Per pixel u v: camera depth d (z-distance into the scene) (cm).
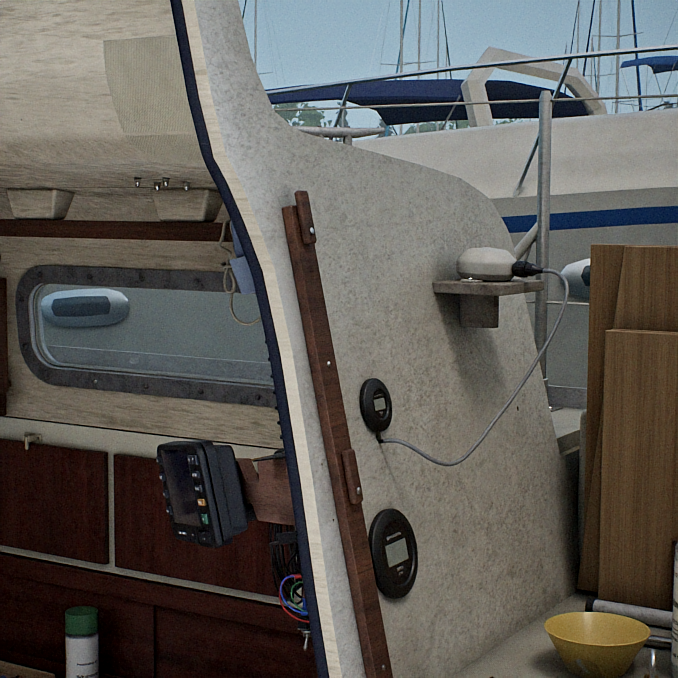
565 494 223.5
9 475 285.3
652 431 205.4
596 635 188.7
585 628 189.1
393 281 184.8
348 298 173.8
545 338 260.3
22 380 282.0
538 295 259.3
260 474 175.2
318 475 161.1
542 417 220.6
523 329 219.7
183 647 267.0
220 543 176.9
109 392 269.9
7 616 290.9
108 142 178.3
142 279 258.7
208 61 155.5
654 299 208.9
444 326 195.7
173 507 193.1
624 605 205.2
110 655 276.3
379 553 168.1
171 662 269.0
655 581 207.2
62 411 277.6
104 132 176.7
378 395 174.5
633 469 207.5
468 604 188.3
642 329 210.3
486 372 205.3
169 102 168.5
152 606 269.4
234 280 215.7
